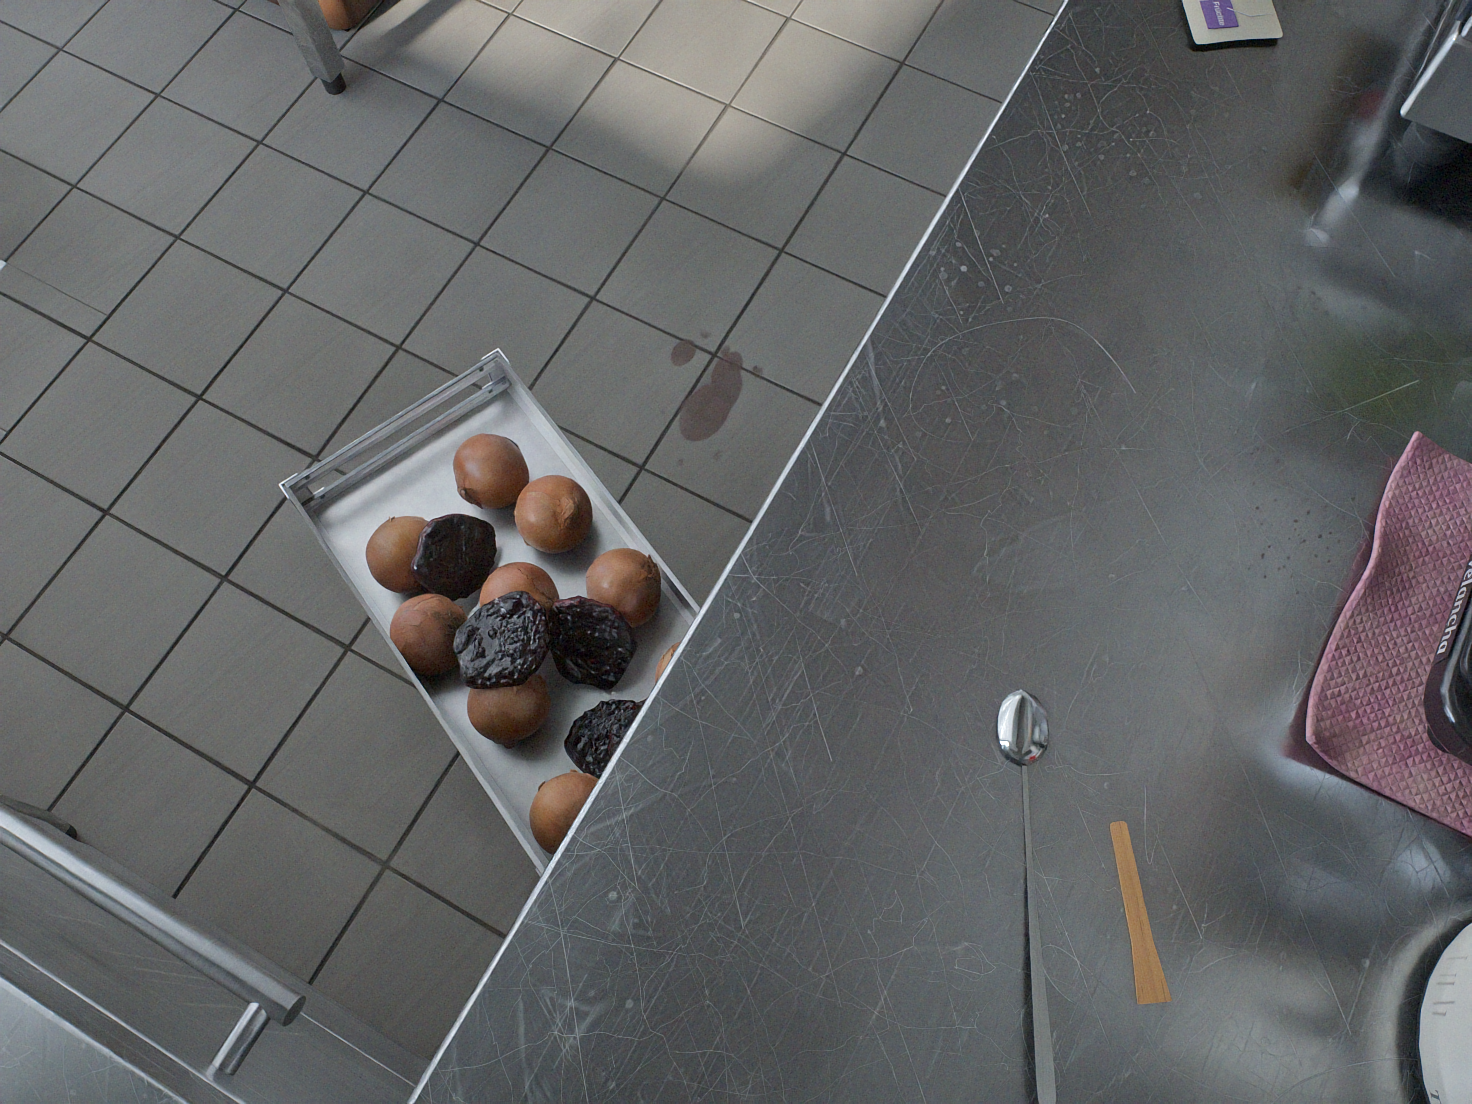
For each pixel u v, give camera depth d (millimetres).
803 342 1768
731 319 1785
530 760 1127
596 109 1939
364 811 1523
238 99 1962
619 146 1910
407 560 1134
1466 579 626
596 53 1983
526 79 1965
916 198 1861
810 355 1759
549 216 1862
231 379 1764
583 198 1873
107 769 1550
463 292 1813
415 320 1796
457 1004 1435
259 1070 827
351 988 1444
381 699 1578
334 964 1454
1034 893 595
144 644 1613
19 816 835
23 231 1871
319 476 1194
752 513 1667
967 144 1898
